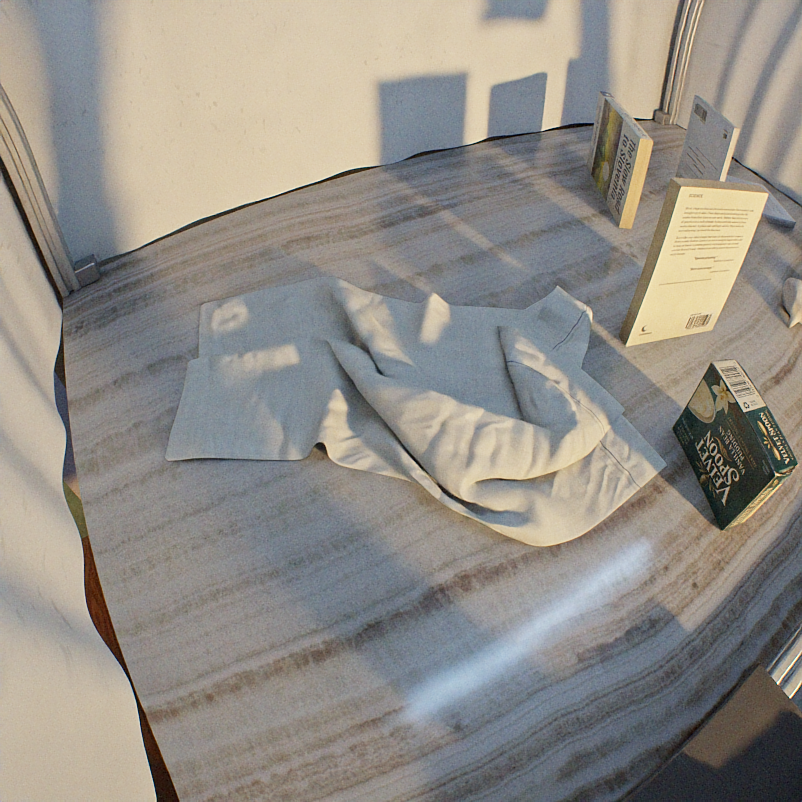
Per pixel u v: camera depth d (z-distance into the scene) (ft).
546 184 2.269
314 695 0.951
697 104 1.898
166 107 1.665
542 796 0.781
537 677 0.968
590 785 0.785
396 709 0.934
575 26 2.274
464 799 0.790
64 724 0.614
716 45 2.439
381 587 1.117
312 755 0.858
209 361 1.506
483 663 0.997
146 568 1.123
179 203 1.999
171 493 1.264
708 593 1.051
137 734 0.829
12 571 0.748
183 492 1.267
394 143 2.311
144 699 0.904
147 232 1.987
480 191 2.205
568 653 0.999
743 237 1.311
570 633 1.029
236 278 1.823
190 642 1.012
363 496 1.268
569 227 2.029
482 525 1.213
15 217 1.344
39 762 0.537
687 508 1.212
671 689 0.906
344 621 1.064
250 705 0.926
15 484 0.884
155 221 1.978
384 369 1.391
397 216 2.064
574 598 1.083
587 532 1.190
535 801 0.775
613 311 1.697
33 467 1.079
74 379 1.522
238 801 0.772
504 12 2.038
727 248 1.336
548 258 1.884
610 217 2.099
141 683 0.929
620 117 1.875
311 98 1.967
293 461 1.332
